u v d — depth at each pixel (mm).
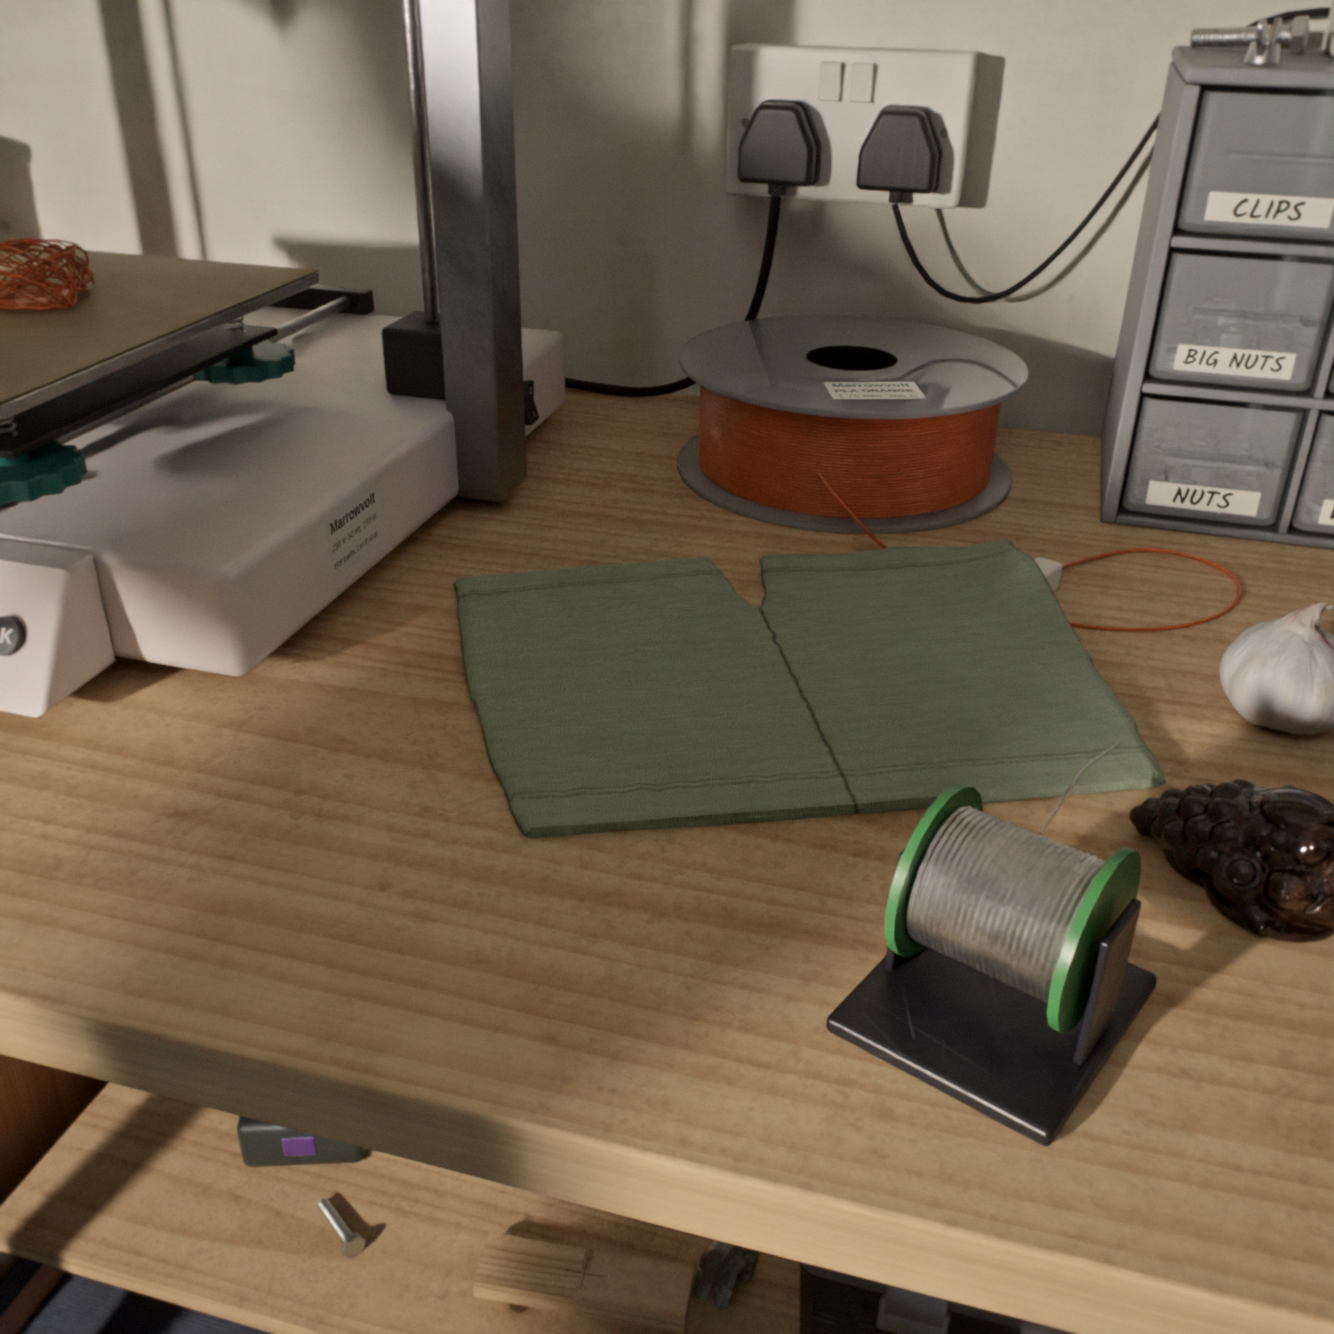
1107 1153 347
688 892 439
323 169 940
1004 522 724
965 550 671
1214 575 667
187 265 687
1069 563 665
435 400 712
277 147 942
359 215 949
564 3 842
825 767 499
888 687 553
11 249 612
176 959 407
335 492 595
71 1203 1051
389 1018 386
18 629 516
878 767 499
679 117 855
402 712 538
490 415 692
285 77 916
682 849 460
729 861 455
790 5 806
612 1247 1023
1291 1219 330
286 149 941
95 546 537
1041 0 767
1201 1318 315
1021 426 886
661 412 883
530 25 854
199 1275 996
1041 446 835
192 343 657
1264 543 704
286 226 969
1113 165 797
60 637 518
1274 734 533
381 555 643
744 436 722
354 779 495
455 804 482
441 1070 369
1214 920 431
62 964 404
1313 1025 390
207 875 444
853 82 776
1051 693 549
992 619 608
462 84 615
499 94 634
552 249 920
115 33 936
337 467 620
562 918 427
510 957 410
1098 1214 330
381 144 919
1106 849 464
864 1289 868
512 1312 973
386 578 650
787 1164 342
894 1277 339
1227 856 429
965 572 647
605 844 462
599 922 425
